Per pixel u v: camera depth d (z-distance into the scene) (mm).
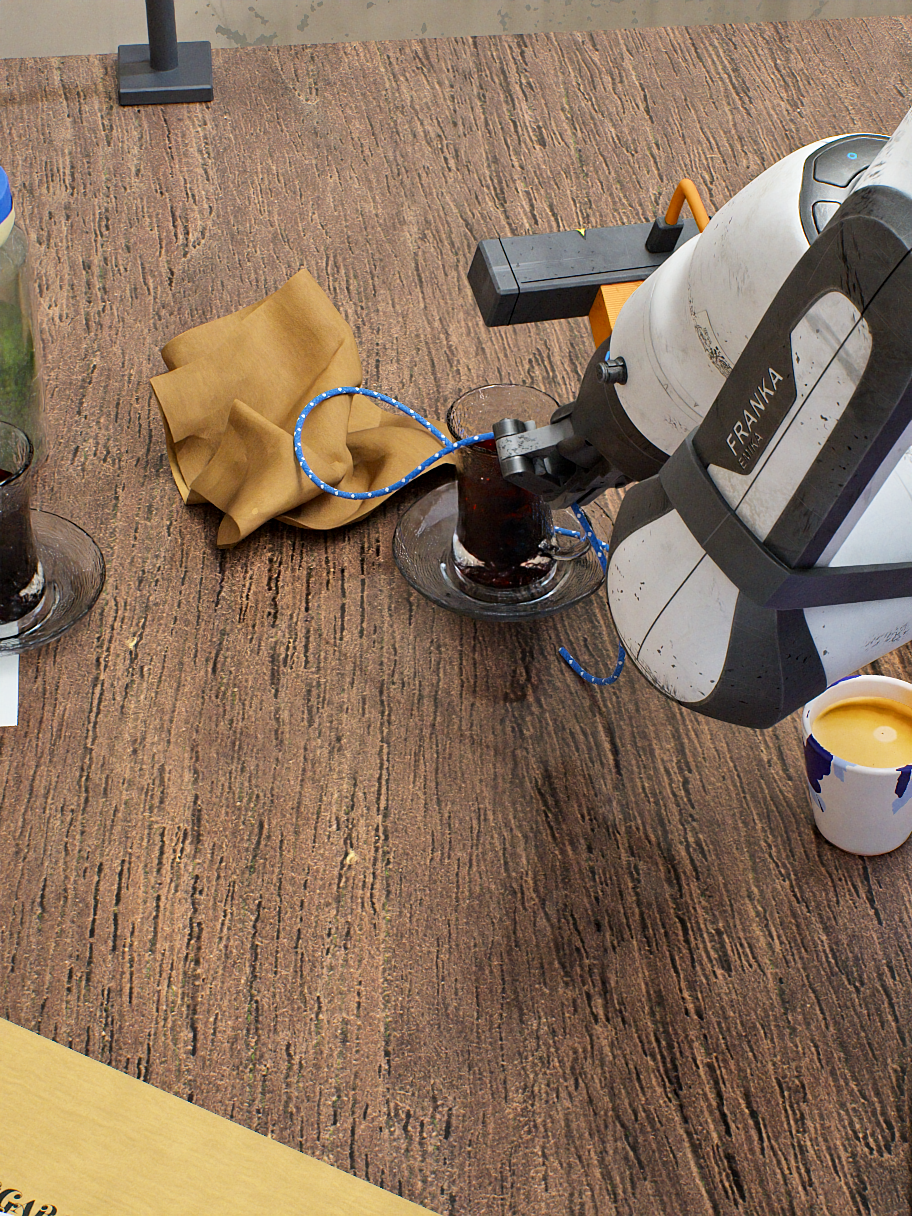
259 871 1261
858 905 1243
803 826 1281
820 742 1246
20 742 1326
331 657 1372
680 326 1083
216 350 1456
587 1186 1125
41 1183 1122
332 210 1684
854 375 885
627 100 1783
